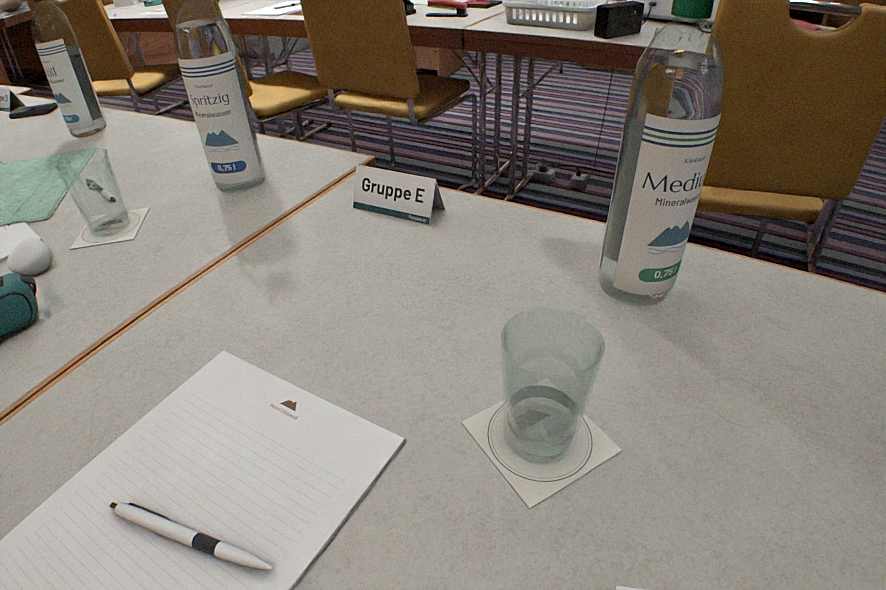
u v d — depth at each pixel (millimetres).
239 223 703
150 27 2327
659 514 357
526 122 2164
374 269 605
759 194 1271
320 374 478
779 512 350
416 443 414
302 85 2141
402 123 3036
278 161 861
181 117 3346
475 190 2338
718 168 1163
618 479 381
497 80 2122
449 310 542
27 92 1418
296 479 387
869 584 301
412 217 685
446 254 624
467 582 328
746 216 2080
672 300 540
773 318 511
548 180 2361
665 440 406
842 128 1020
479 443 409
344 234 669
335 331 523
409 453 407
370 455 401
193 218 721
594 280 572
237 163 742
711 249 610
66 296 589
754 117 1057
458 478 388
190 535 341
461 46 1663
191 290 588
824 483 364
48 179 861
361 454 402
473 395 451
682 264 589
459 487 382
